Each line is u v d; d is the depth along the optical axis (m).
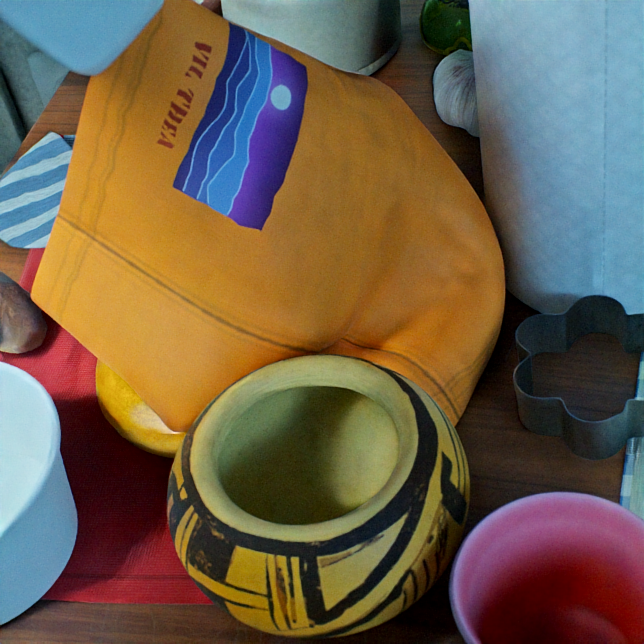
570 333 0.541
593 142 0.476
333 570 0.404
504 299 0.540
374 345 0.538
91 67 0.329
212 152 0.458
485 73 0.498
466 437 0.520
